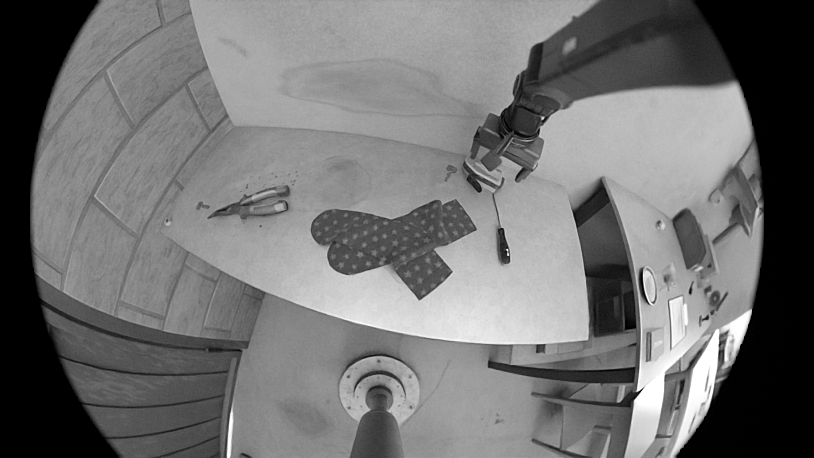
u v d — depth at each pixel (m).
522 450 0.534
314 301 0.320
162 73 0.214
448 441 0.629
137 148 0.223
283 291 0.322
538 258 0.386
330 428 0.644
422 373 0.841
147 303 0.274
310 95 0.458
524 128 0.250
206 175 0.447
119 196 0.190
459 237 0.400
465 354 0.895
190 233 0.353
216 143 0.516
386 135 0.537
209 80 0.387
